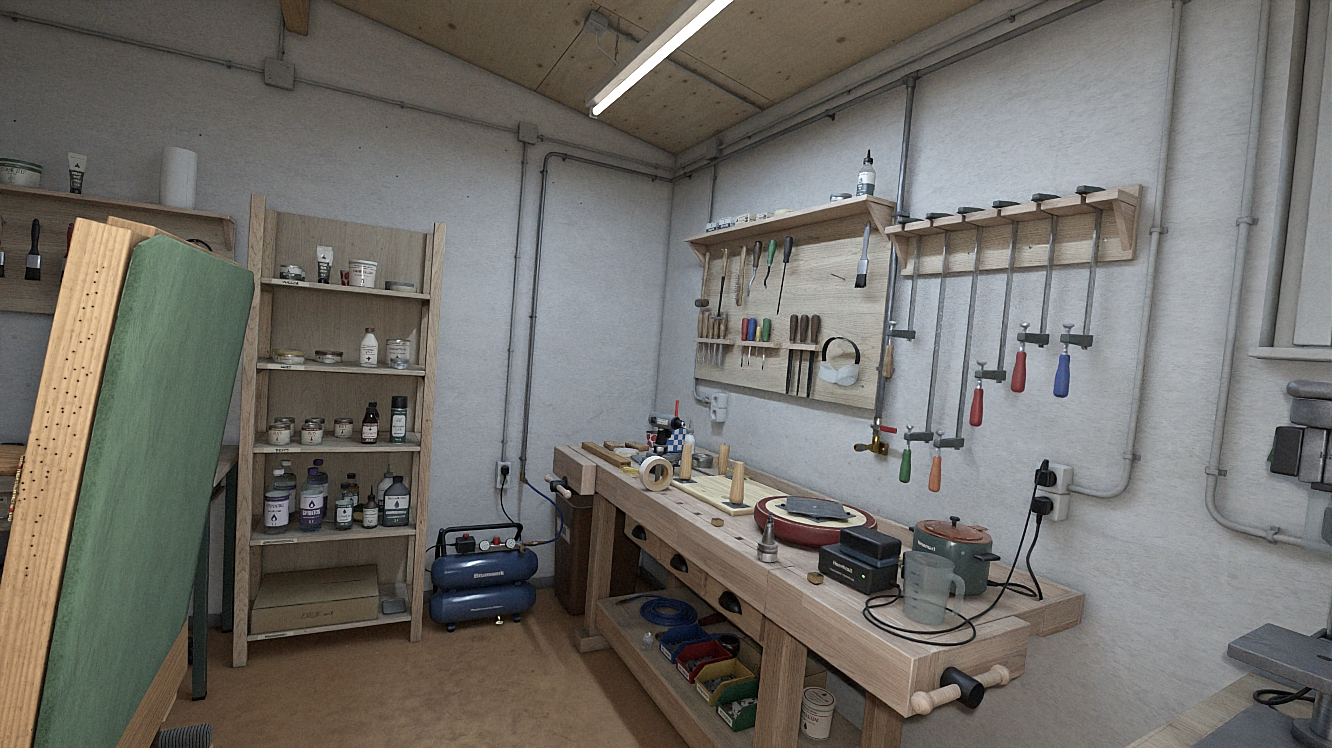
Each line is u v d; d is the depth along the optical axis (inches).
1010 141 60.90
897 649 39.42
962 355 64.81
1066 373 50.59
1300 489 40.26
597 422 125.17
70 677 17.92
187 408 25.50
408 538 107.47
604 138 120.37
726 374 104.37
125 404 18.22
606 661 96.28
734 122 106.85
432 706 80.68
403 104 101.31
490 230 111.14
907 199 72.50
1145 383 49.18
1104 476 51.62
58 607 17.03
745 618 60.56
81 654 18.49
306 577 97.50
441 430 110.04
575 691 87.27
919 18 69.40
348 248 99.83
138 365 18.63
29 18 77.61
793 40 79.27
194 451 28.38
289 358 86.25
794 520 59.65
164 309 19.96
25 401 81.68
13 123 78.46
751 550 56.70
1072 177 55.23
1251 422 42.87
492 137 109.79
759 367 95.89
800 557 55.84
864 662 41.85
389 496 95.31
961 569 48.43
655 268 128.58
